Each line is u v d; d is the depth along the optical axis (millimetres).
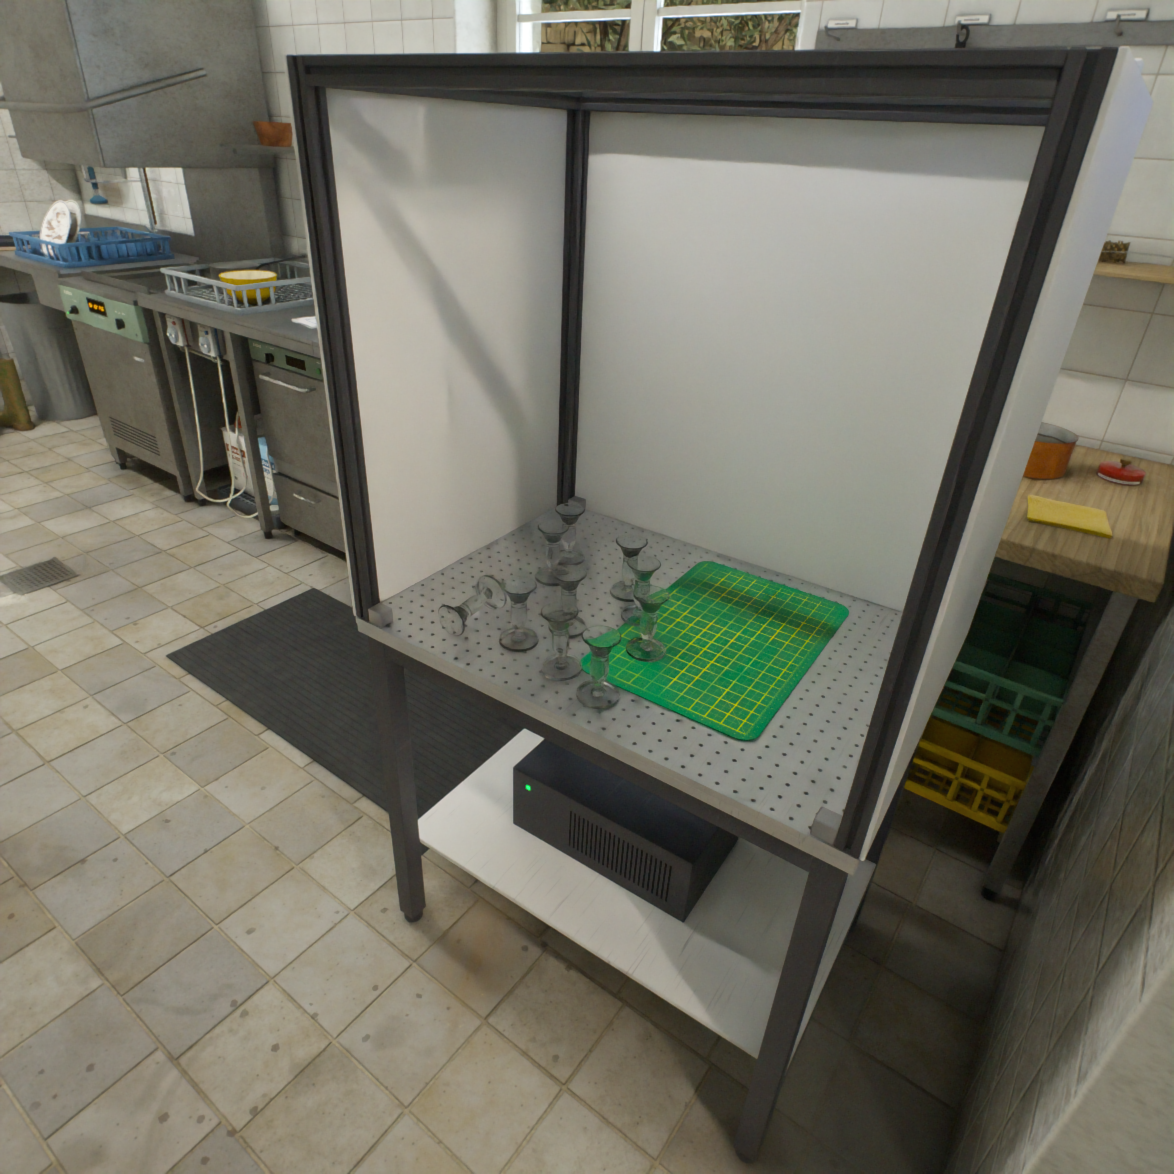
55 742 2102
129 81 2725
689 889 1394
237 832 1870
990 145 1050
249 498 3391
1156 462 1832
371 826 1900
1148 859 787
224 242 3536
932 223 1124
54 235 3566
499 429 1459
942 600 723
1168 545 1436
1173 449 1813
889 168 1127
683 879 1388
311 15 2853
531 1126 1343
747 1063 1450
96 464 3763
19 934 1611
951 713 1724
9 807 1902
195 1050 1427
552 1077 1417
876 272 1191
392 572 1337
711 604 1376
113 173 4046
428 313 1218
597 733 1070
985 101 1010
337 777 2037
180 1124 1321
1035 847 1940
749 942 1410
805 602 1397
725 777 1007
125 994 1515
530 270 1389
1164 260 1694
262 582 2876
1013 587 2148
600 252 1439
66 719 2183
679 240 1345
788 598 1406
